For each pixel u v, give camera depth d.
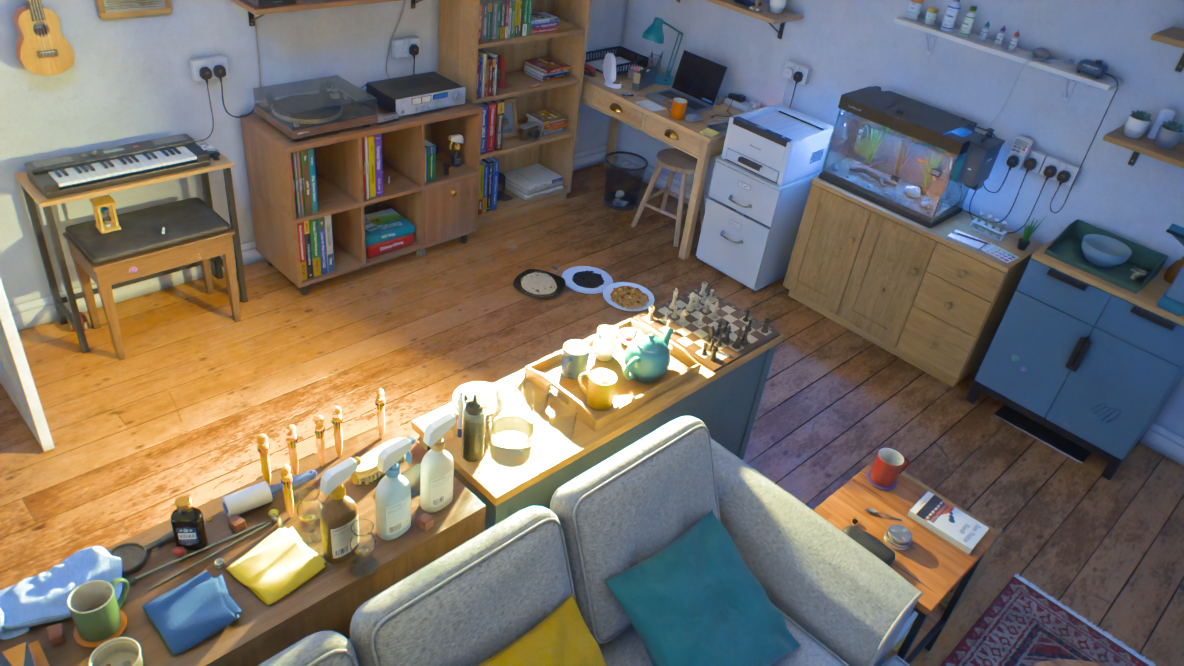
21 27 3.099
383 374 3.737
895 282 4.153
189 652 1.741
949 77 4.069
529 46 4.874
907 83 4.222
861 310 4.342
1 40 3.148
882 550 2.434
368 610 1.753
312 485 2.147
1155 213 3.645
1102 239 3.684
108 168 3.381
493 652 1.916
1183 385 3.788
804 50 4.560
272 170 3.842
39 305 3.687
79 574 1.834
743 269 4.646
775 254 4.615
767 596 2.291
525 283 4.415
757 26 4.714
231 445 3.282
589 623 2.177
